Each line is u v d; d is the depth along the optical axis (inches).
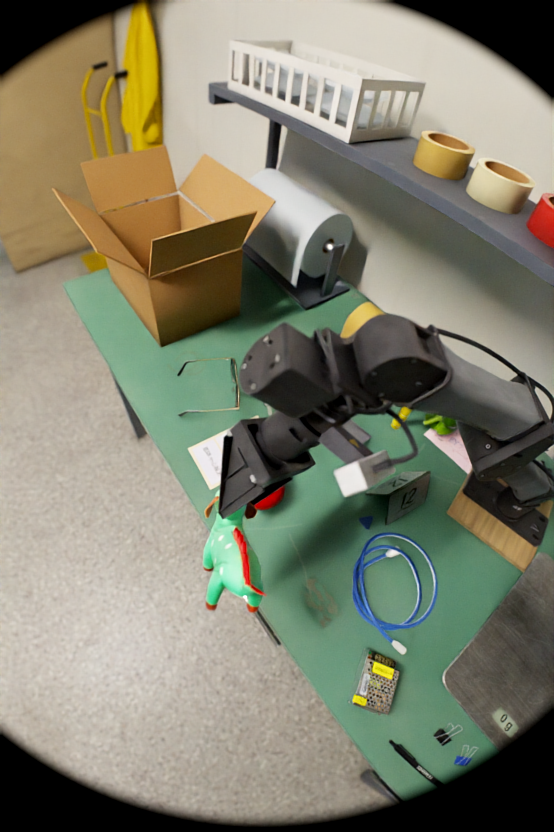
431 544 26.59
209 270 32.26
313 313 40.40
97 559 54.19
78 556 54.11
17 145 70.71
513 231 19.59
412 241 37.22
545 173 24.25
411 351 11.68
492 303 33.09
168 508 59.92
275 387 12.11
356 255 44.44
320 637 22.49
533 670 20.61
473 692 19.92
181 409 31.60
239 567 14.18
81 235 95.77
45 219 86.55
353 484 12.53
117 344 35.28
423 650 22.34
